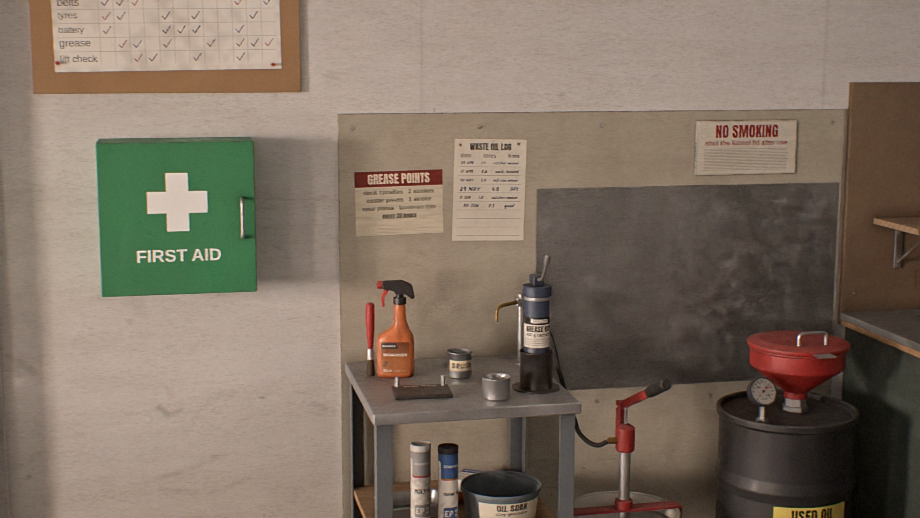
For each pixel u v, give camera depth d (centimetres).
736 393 383.1
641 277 387.8
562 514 337.1
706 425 400.1
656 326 391.3
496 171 373.5
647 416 395.5
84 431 361.8
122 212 338.5
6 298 351.8
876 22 392.2
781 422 358.7
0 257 349.8
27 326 354.1
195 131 355.3
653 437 397.0
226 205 343.8
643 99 380.7
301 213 364.9
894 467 377.3
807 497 352.8
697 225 389.0
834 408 372.9
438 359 375.5
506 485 358.3
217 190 342.7
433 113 367.1
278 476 375.5
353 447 374.7
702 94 384.2
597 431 392.8
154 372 363.3
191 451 369.0
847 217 398.2
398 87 365.0
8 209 348.3
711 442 401.4
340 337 372.1
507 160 373.6
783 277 397.5
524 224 377.8
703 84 383.8
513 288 380.2
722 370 398.2
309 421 374.8
